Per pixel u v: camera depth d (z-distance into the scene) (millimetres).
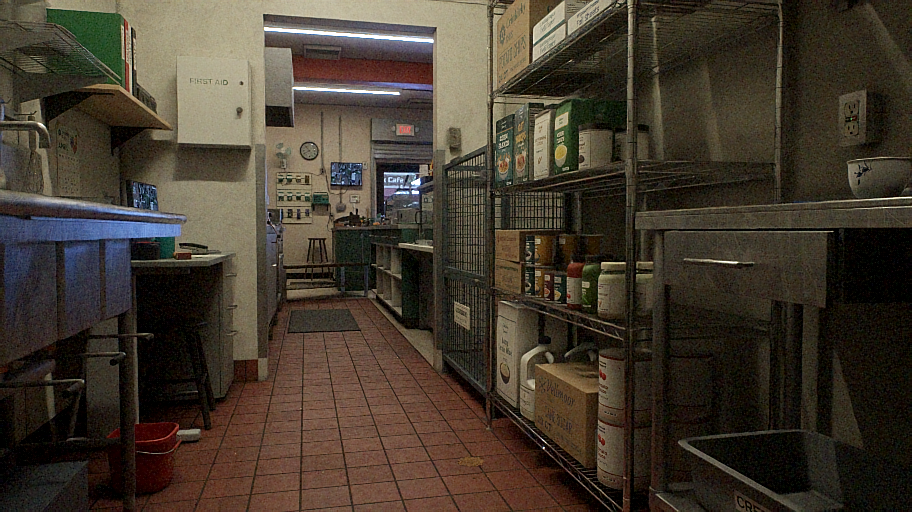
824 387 1500
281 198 11093
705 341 1946
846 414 1440
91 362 2438
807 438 1448
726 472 1214
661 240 1407
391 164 11569
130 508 1896
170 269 2487
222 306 3094
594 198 2684
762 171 1697
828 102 1481
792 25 1588
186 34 3426
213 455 2388
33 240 1081
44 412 2376
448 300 3829
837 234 1401
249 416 2891
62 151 2573
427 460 2336
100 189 3051
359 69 8302
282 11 3538
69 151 2650
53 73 2226
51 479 1416
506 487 2089
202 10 3440
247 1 3493
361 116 11414
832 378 1477
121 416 1879
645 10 1629
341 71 8248
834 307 1470
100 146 3057
